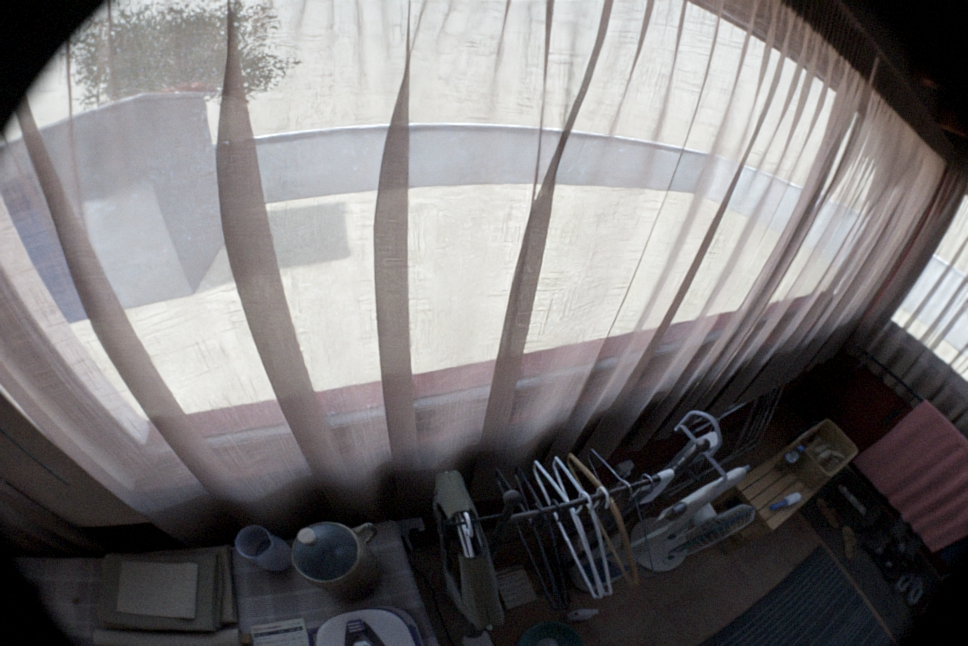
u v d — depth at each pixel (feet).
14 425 1.224
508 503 1.749
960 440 3.486
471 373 2.413
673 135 1.619
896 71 1.554
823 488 6.071
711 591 4.585
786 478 4.891
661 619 4.281
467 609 1.863
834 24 1.184
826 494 5.893
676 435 5.803
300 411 1.929
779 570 4.718
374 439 2.560
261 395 1.893
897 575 3.982
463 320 2.005
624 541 2.280
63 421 1.290
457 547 5.303
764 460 6.825
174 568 2.110
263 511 2.500
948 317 4.030
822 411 7.274
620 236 1.989
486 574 1.909
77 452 1.427
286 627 2.090
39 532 1.709
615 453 5.122
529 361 2.334
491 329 2.214
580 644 3.857
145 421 1.657
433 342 1.914
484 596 1.843
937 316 4.212
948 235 3.679
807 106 1.673
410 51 0.990
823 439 5.399
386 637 1.878
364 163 1.306
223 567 2.316
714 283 2.455
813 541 5.089
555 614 4.438
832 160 2.106
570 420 3.174
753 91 1.483
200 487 2.236
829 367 7.007
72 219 0.863
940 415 3.947
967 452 3.304
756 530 4.561
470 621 2.078
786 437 7.361
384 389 2.092
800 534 5.259
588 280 2.075
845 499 5.355
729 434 7.459
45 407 1.183
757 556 5.014
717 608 4.321
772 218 2.328
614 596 4.657
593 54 1.181
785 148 1.790
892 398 5.465
